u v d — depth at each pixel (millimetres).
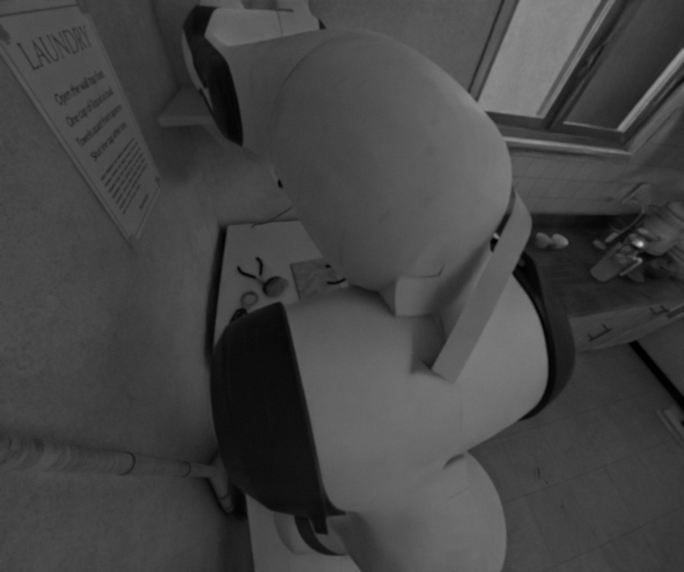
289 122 113
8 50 207
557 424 1478
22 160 224
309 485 94
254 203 961
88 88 311
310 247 929
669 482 1300
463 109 79
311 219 108
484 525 122
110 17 357
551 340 122
